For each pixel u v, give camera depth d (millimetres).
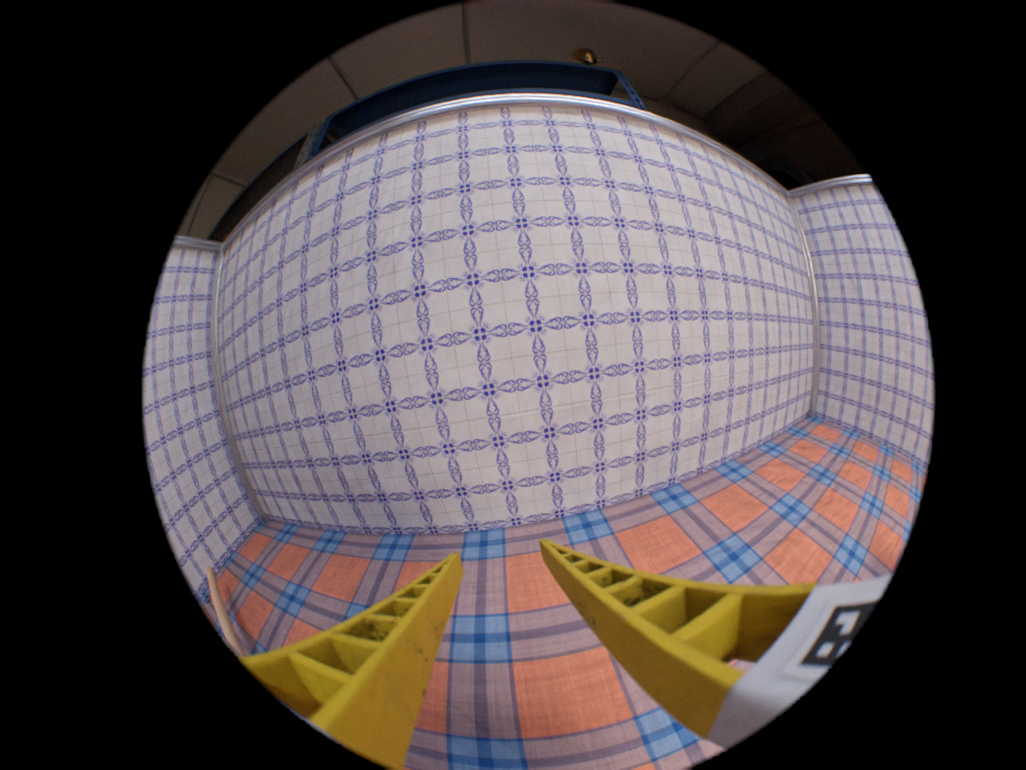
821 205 165
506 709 81
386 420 282
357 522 307
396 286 250
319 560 225
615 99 301
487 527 334
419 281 253
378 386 272
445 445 299
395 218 228
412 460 298
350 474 289
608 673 111
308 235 203
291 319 228
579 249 269
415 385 279
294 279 215
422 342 270
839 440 259
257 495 265
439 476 307
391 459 294
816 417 392
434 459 301
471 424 298
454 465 307
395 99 270
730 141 637
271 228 173
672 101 561
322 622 123
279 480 270
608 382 310
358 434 280
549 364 295
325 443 274
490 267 262
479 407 295
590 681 106
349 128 297
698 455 360
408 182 216
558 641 155
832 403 331
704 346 319
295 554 217
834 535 109
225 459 196
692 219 274
